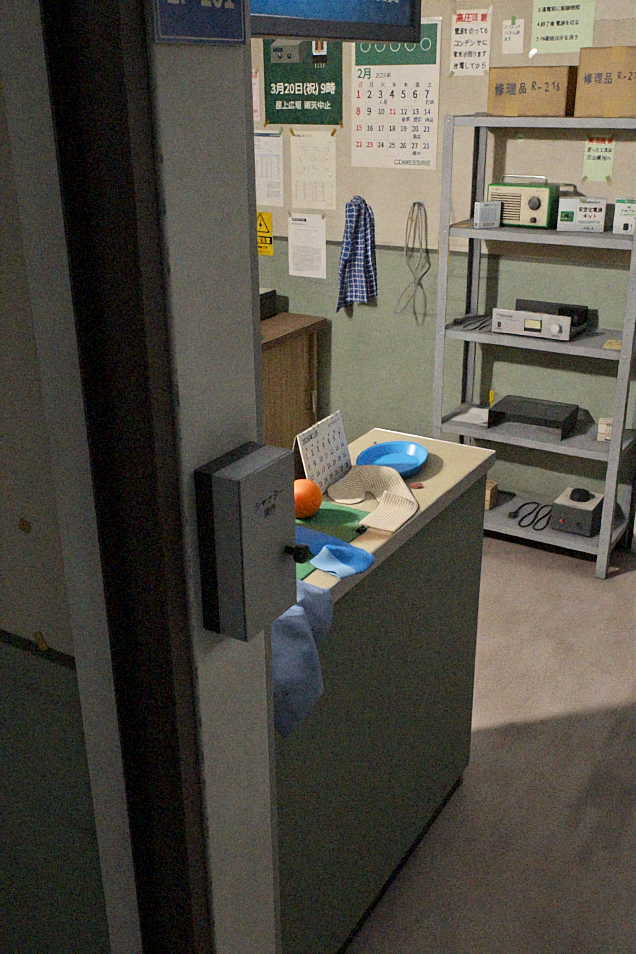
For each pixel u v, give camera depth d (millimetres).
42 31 757
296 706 1436
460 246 3645
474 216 3296
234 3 808
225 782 1048
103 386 888
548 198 3214
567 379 3598
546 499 3808
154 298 806
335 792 1765
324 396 4205
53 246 867
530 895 2137
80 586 1011
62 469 963
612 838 2293
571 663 2974
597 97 2968
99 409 889
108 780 1102
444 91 3481
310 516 1807
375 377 4036
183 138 790
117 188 801
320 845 1753
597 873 2194
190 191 810
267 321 3954
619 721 2706
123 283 833
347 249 3829
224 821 1063
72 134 799
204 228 836
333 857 1814
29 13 793
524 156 3408
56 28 764
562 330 3271
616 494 3356
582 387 3578
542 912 2093
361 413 4133
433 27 3422
